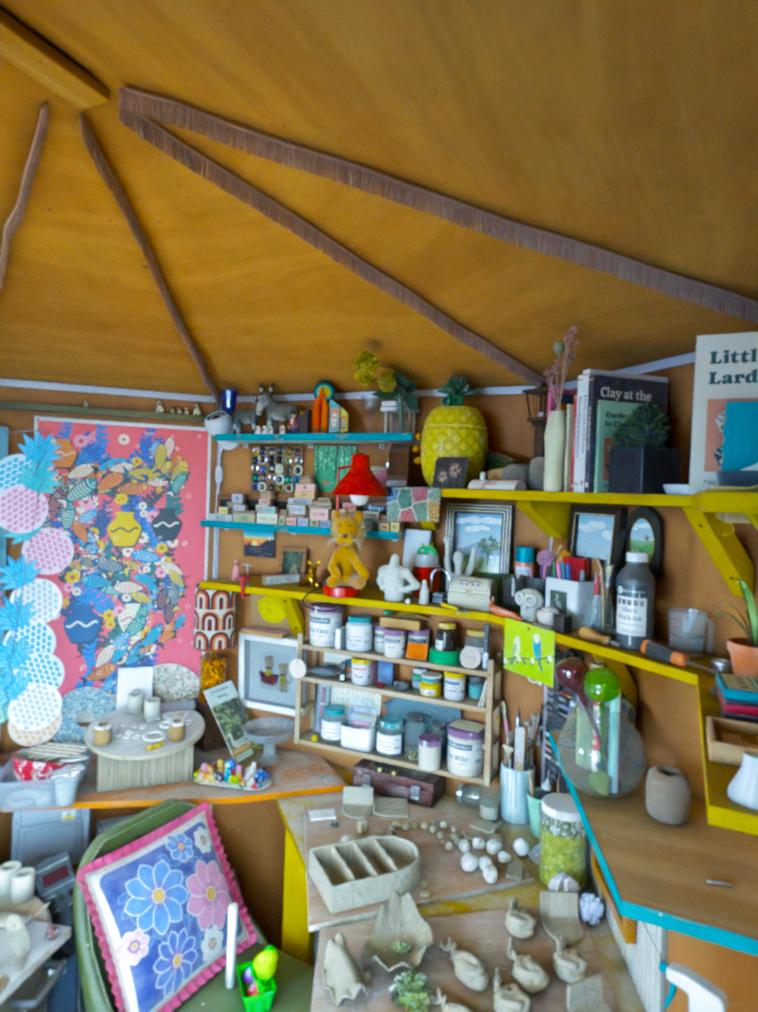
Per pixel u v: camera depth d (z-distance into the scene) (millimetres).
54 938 1459
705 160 764
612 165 844
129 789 1980
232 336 1947
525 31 634
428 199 1130
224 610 2269
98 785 1956
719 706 1039
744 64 587
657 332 1407
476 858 1631
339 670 2170
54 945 1450
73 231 1505
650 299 1280
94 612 2306
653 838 1232
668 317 1329
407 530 2072
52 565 2132
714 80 620
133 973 1491
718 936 984
